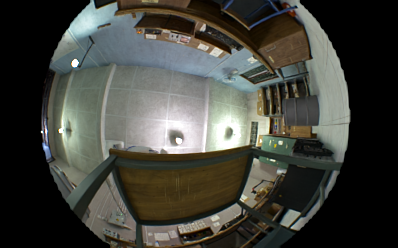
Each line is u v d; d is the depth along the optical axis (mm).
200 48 1604
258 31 590
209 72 2665
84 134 1336
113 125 1918
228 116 3508
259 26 540
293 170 299
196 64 2294
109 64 1680
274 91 2520
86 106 1417
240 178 561
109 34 664
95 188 69
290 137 1804
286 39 321
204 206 429
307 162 150
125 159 273
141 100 2299
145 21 653
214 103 3251
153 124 2431
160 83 2522
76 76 967
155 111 2463
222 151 479
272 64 824
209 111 2914
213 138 3202
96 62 1275
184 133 2789
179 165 334
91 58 973
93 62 1190
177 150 2682
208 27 581
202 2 484
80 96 1234
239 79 2822
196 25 981
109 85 1808
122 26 655
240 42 648
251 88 3356
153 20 700
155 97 2465
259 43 646
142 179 305
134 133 2193
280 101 2267
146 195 299
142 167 275
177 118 2716
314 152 200
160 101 2524
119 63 1819
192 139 2887
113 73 1850
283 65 721
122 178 263
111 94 1885
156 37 1211
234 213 1287
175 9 350
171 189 356
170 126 2626
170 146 2602
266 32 493
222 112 3388
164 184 345
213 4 498
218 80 3189
